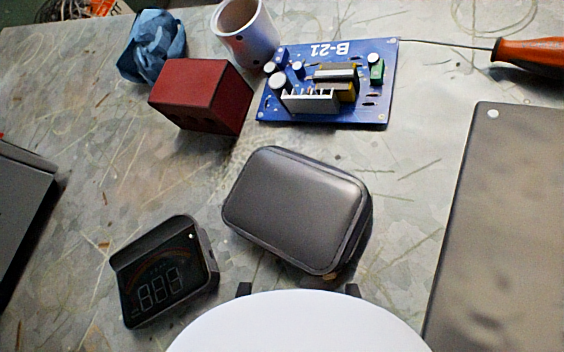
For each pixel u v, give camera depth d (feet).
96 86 1.427
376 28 0.967
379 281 0.712
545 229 0.450
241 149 0.991
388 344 0.219
